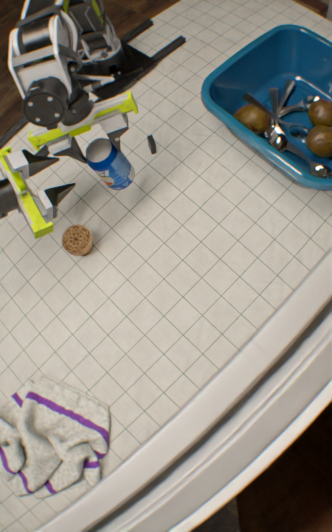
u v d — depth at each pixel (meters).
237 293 0.795
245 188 0.854
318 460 0.600
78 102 0.534
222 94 0.827
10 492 0.723
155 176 0.887
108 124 0.583
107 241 0.858
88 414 0.756
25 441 0.681
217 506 0.143
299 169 0.688
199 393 0.159
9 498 0.719
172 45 0.973
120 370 0.779
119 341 0.796
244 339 0.768
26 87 0.474
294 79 0.912
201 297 0.801
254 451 0.149
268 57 0.846
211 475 0.148
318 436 0.707
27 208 0.586
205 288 0.805
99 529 0.153
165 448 0.154
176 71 0.968
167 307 0.804
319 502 0.453
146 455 0.153
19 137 0.971
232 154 0.881
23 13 0.455
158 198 0.871
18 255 0.875
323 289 0.164
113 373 0.779
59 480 0.709
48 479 0.713
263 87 0.903
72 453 0.685
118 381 0.773
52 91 0.449
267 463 0.147
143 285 0.822
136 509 0.154
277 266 0.800
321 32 0.966
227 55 0.968
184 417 0.156
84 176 0.910
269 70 0.880
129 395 0.763
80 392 0.767
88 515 0.147
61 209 0.893
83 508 0.149
